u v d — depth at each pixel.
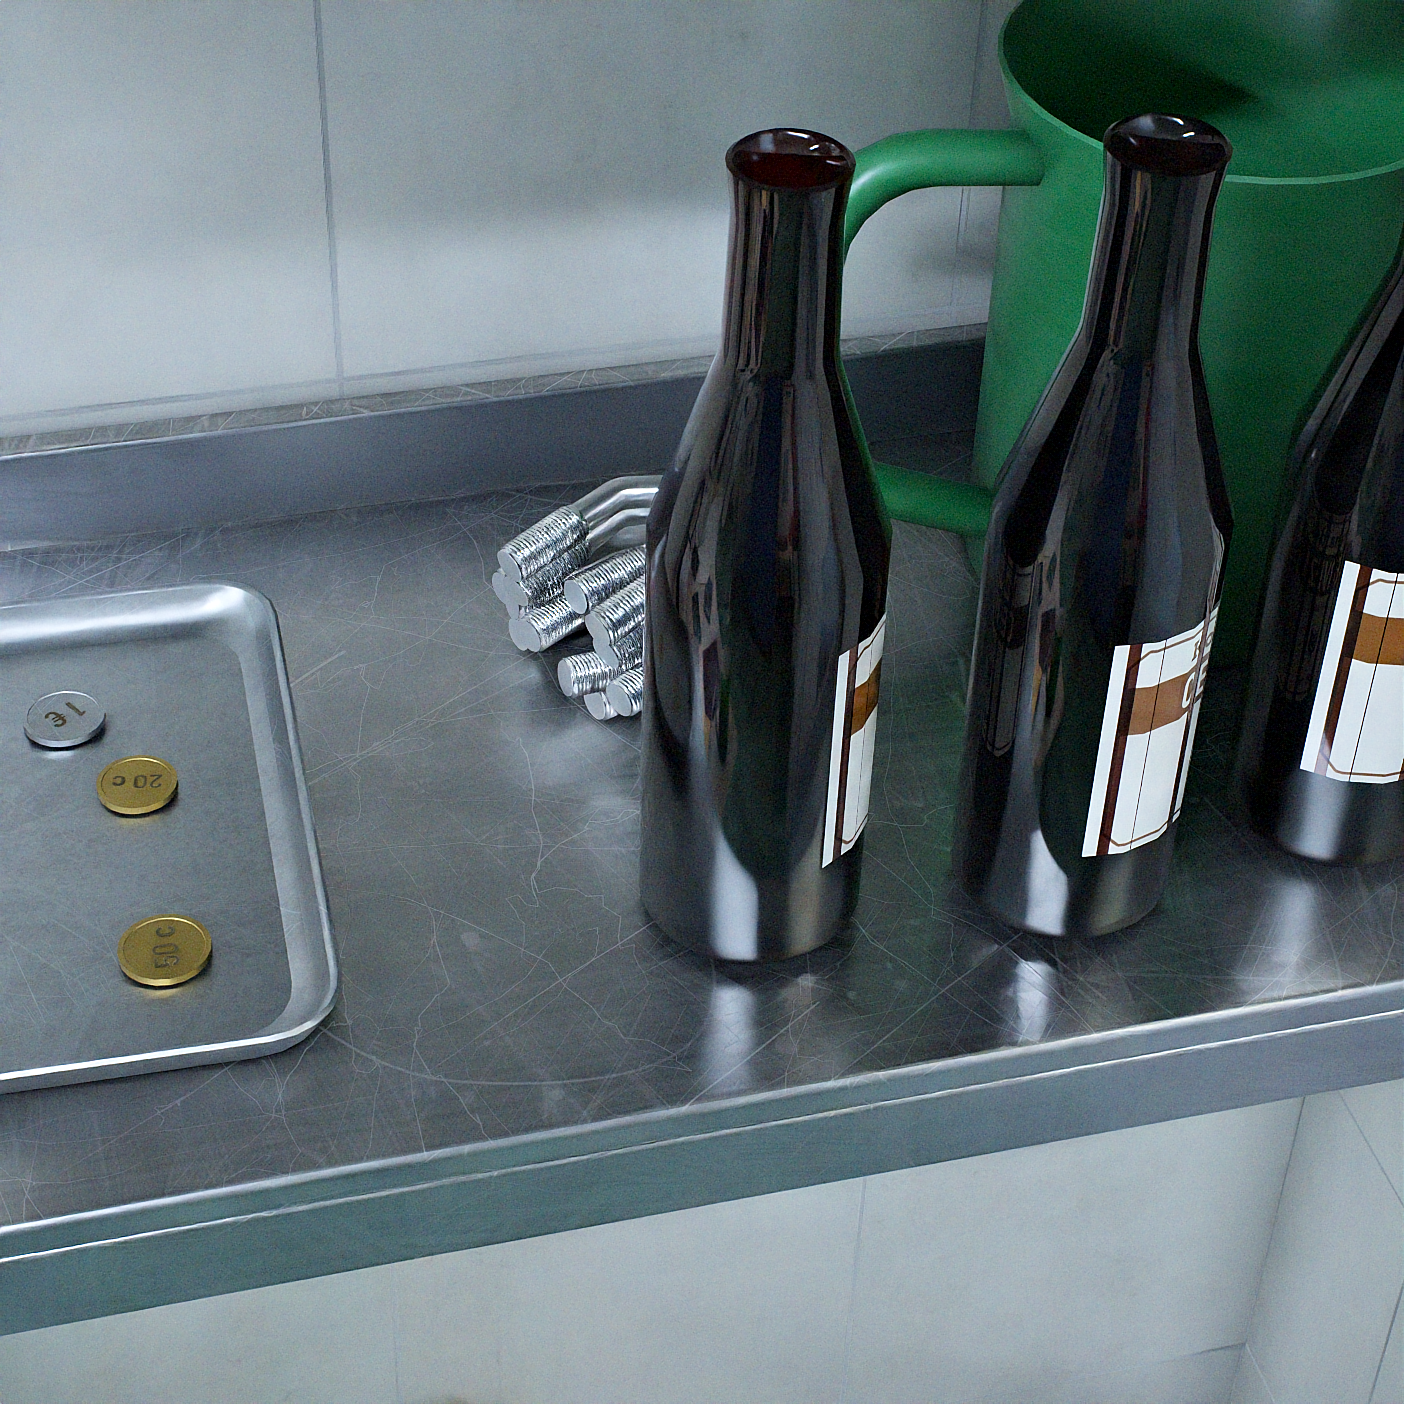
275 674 0.828
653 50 0.849
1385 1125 1.180
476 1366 1.226
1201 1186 1.277
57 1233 0.692
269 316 0.873
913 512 0.848
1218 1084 0.772
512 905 0.776
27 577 0.878
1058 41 0.833
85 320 0.857
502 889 0.780
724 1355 1.266
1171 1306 1.330
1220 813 0.813
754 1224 1.213
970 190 0.909
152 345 0.869
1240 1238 1.310
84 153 0.823
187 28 0.807
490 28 0.831
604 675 0.818
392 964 0.758
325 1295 1.171
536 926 0.770
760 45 0.857
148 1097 0.720
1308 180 0.746
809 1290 1.252
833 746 0.714
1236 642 0.853
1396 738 0.762
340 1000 0.747
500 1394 1.243
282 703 0.817
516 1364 1.232
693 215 0.888
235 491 0.895
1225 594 0.840
